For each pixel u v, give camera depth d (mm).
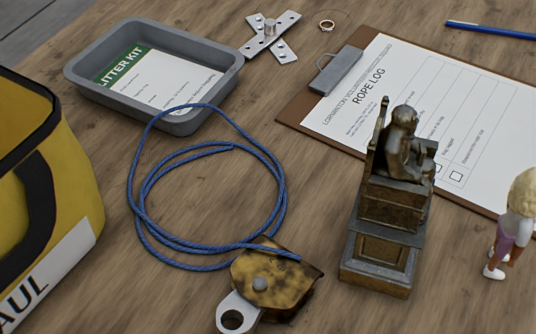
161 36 741
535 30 780
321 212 580
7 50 2177
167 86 700
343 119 664
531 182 434
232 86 698
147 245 551
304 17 811
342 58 725
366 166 419
